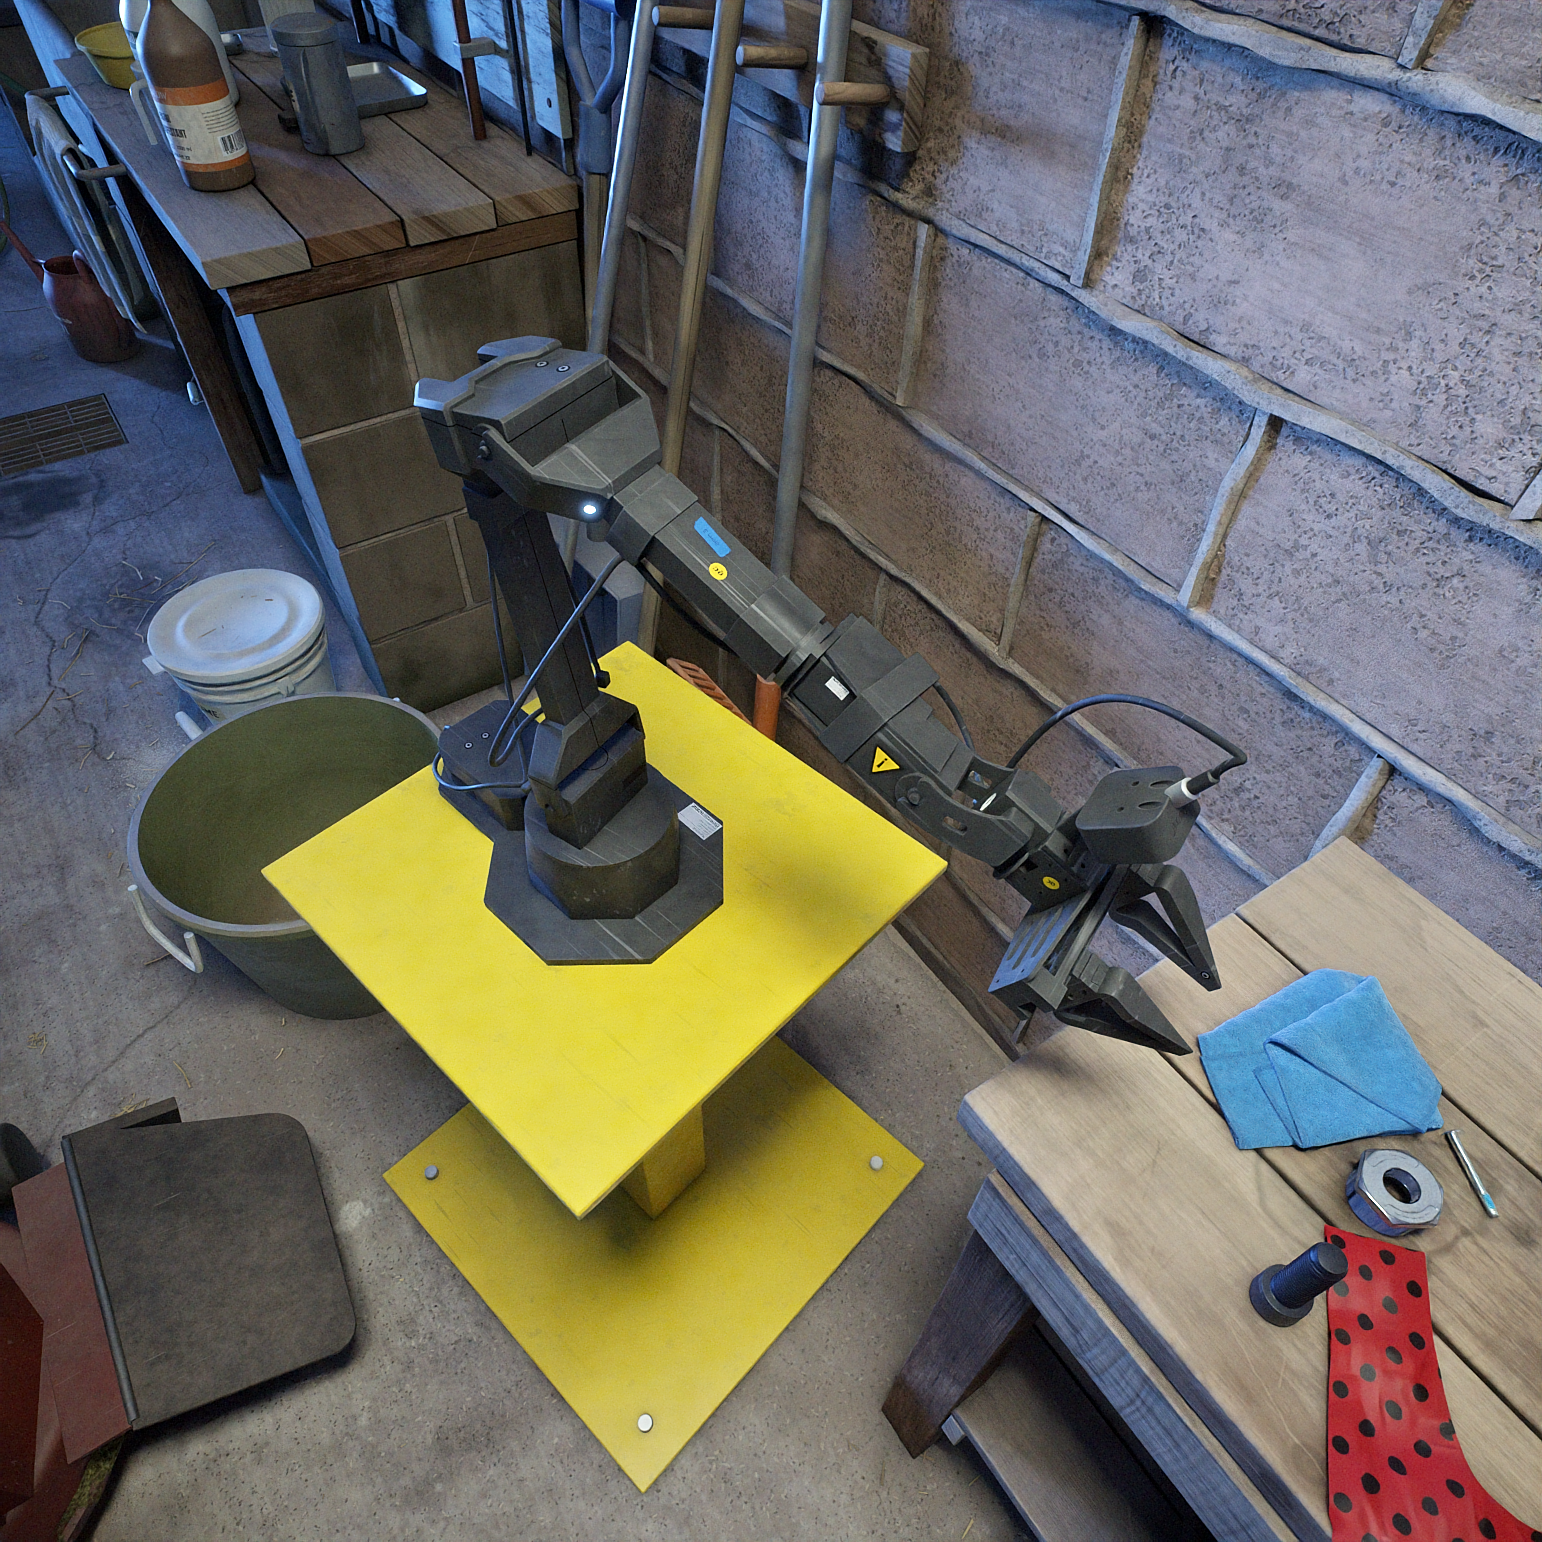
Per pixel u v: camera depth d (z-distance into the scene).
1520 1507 0.523
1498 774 0.766
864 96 0.935
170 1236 1.220
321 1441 1.246
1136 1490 0.979
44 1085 1.531
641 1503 1.213
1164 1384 0.587
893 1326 1.343
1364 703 0.833
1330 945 0.740
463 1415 1.267
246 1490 1.213
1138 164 0.803
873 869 0.921
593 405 0.596
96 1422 1.088
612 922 0.868
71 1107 1.510
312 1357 1.161
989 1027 1.601
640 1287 1.355
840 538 1.377
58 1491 1.084
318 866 0.910
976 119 0.913
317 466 1.607
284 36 1.478
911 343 1.091
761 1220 1.414
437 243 1.495
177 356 2.959
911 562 1.268
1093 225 0.849
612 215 1.257
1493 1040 0.693
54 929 1.706
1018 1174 0.639
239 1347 1.152
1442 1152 0.642
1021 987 0.553
